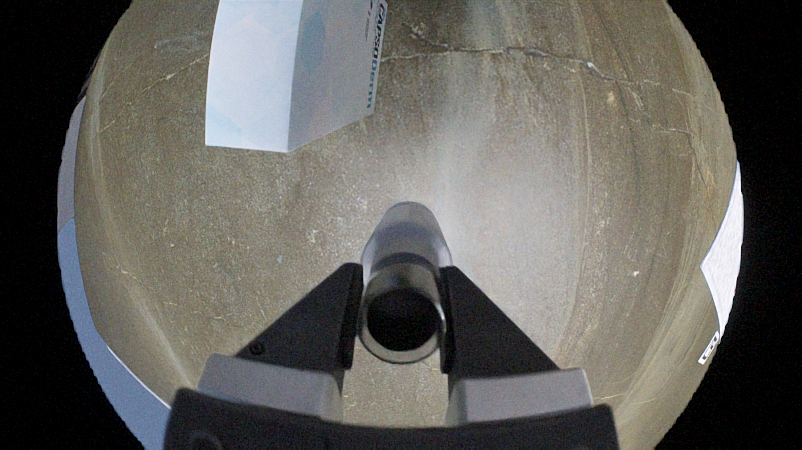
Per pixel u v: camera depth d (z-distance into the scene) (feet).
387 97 0.779
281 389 0.179
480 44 0.705
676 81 0.629
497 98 0.749
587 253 0.864
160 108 0.842
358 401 1.197
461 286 0.283
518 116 0.758
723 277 0.806
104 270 1.193
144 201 0.980
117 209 1.020
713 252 0.782
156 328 1.251
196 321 1.160
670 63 0.612
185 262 1.049
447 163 0.822
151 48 0.762
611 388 1.069
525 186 0.819
